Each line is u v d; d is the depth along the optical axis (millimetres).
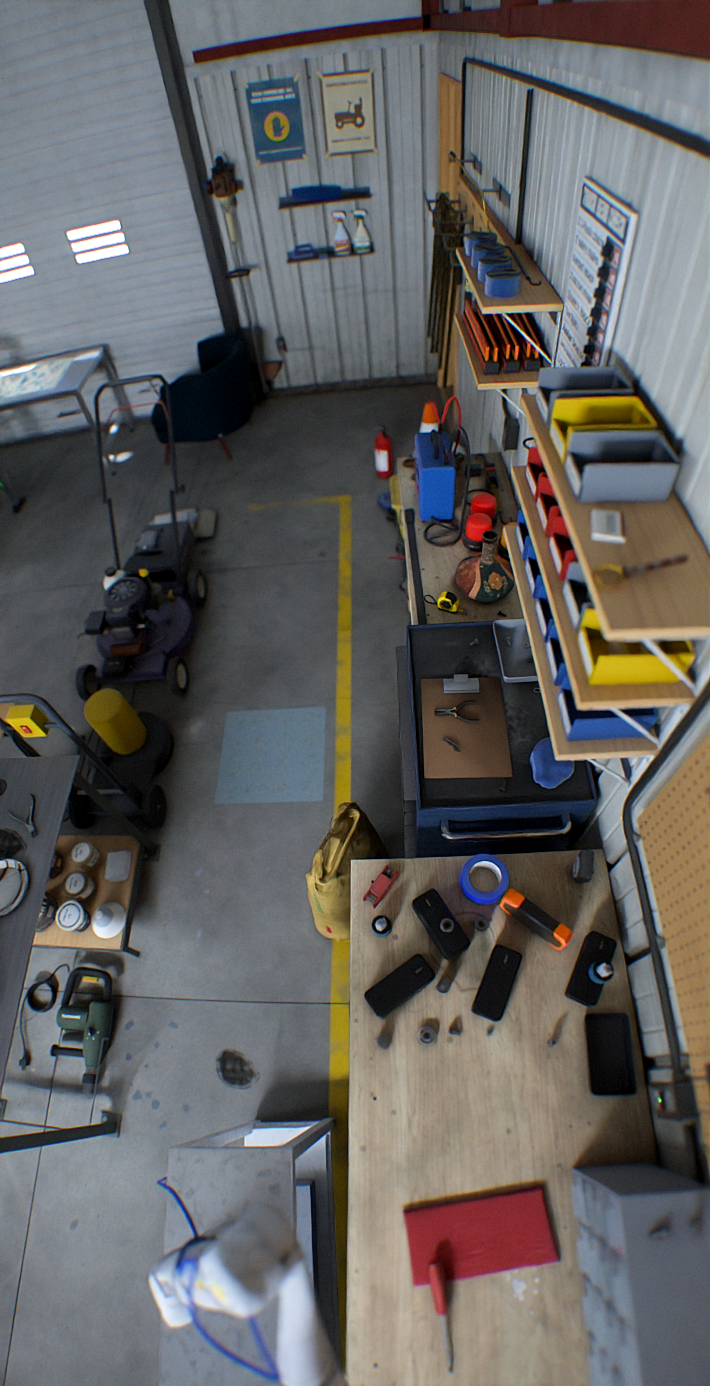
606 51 889
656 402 952
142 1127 1886
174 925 2300
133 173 3173
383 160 3160
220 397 3702
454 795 1457
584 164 1090
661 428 947
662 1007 1005
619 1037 1152
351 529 3525
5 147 2994
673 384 882
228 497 3866
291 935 2232
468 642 1721
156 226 3440
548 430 1052
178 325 4013
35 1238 1698
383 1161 1079
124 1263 1646
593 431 913
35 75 2695
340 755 2658
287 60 2721
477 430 2880
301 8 2524
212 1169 1152
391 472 3760
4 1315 1567
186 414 3764
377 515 3575
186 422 3828
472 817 1472
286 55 2700
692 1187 781
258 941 2232
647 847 1077
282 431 4279
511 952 1242
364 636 3034
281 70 2762
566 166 1195
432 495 2024
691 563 824
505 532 1423
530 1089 1122
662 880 1009
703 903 855
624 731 1049
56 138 2977
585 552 857
